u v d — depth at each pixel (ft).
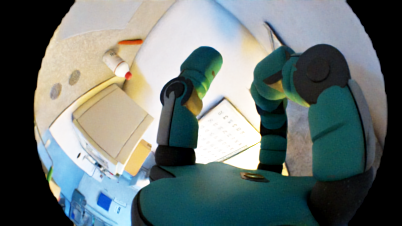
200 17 1.287
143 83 2.012
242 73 1.800
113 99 1.410
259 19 0.792
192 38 1.509
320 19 0.185
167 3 0.990
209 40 1.519
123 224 4.469
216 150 2.973
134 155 1.738
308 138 0.510
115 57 0.901
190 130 0.187
